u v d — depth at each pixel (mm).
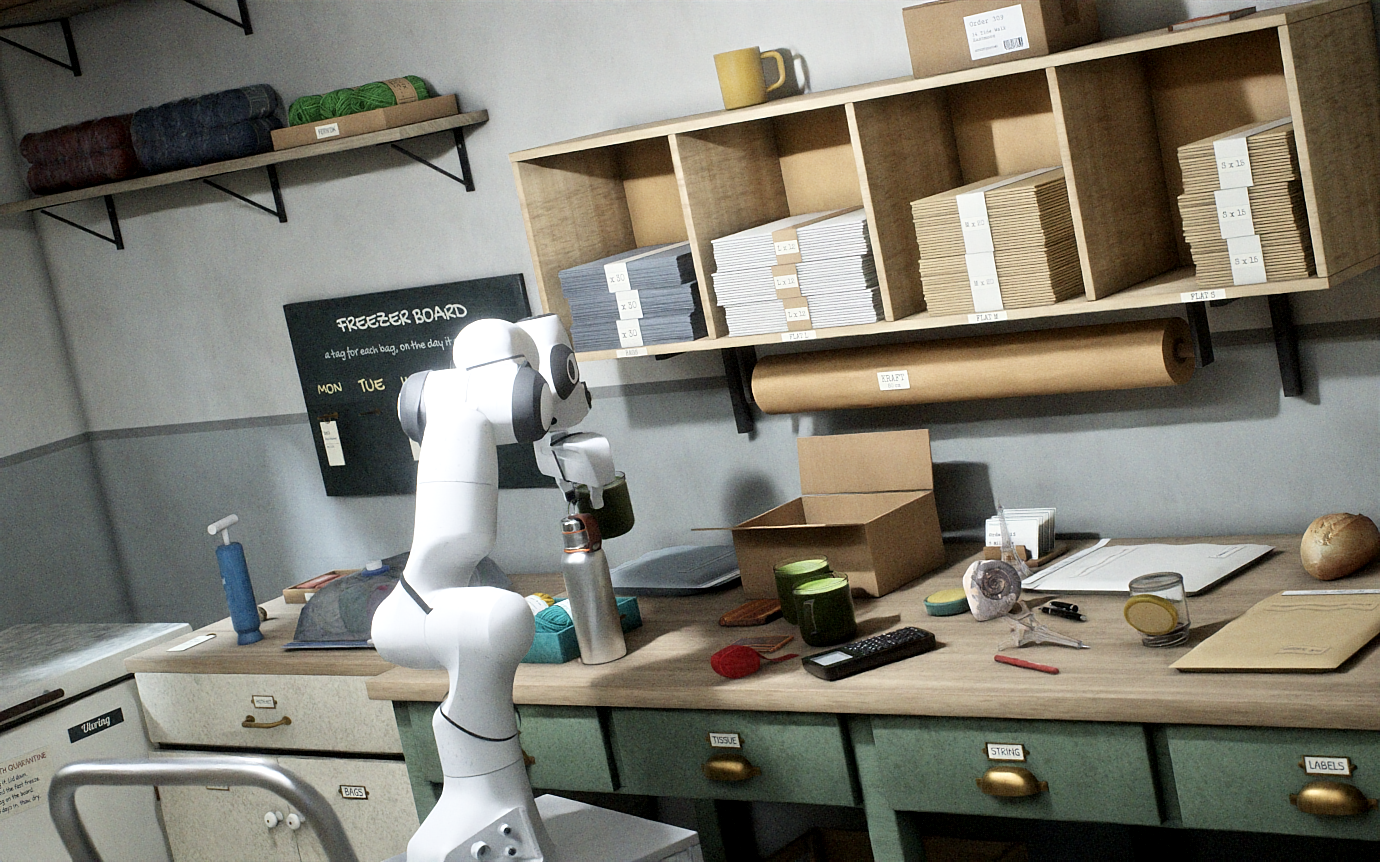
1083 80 3554
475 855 3216
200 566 5516
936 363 3903
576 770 3779
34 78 5446
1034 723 3204
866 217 3769
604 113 4423
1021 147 3869
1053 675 3246
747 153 4110
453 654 3203
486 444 3273
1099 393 3914
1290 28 3265
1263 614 3264
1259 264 3381
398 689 3974
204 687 4663
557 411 3838
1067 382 3762
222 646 4734
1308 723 2930
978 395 3884
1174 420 3840
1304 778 2970
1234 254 3402
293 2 4862
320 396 5086
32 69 5442
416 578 3253
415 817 4362
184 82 5131
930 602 3686
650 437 4552
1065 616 3509
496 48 4550
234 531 5407
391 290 4880
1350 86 3396
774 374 4122
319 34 4839
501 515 4857
